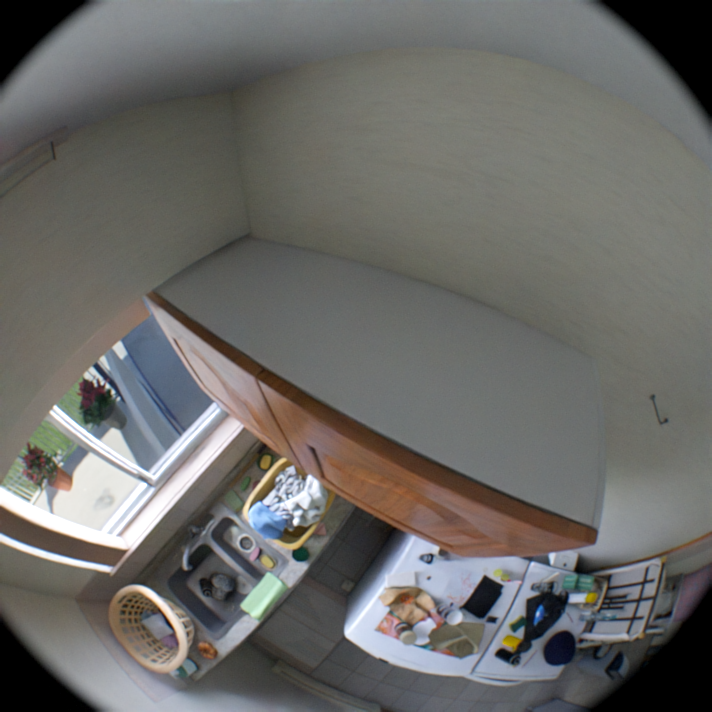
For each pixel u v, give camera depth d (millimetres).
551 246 260
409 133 270
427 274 423
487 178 258
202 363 461
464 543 340
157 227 383
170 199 376
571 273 260
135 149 251
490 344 324
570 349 313
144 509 784
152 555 759
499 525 196
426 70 181
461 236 341
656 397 218
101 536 514
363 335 339
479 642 482
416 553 891
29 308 193
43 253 189
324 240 501
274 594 771
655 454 243
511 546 223
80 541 391
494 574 733
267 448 1337
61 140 107
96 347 409
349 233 457
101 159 205
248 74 240
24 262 157
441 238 363
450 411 256
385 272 455
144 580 687
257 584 813
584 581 482
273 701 380
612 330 251
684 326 133
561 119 134
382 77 216
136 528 709
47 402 300
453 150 256
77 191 199
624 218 155
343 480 402
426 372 294
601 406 234
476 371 292
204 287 447
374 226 418
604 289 232
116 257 332
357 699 558
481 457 217
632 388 258
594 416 226
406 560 873
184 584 825
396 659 504
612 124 85
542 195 224
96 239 278
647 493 281
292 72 253
